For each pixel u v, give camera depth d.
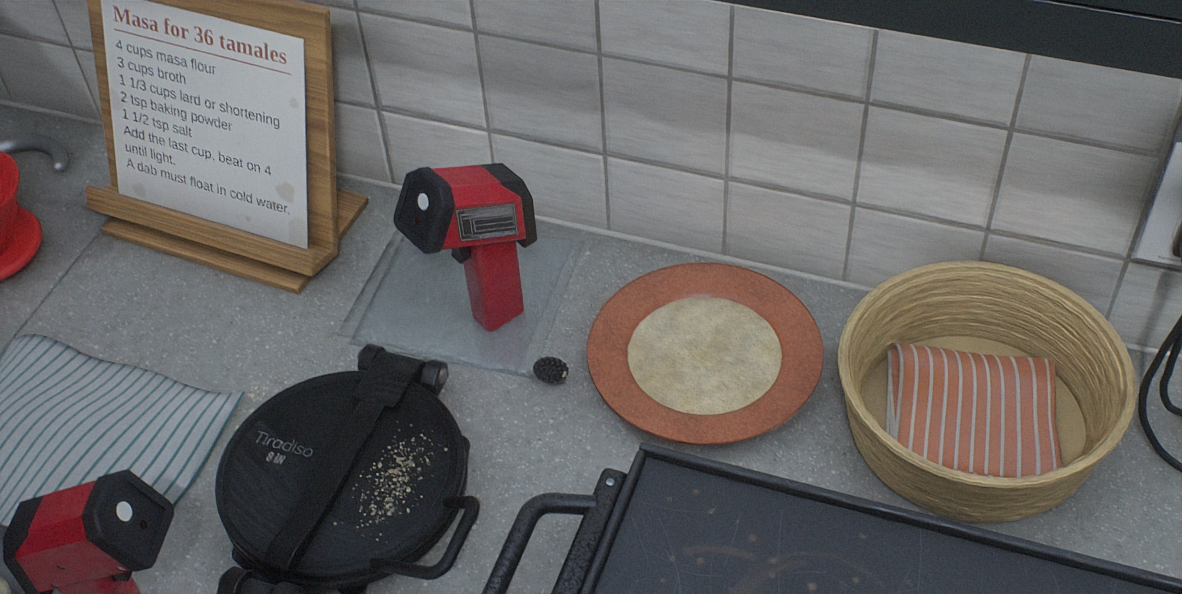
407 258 1.280
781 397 1.130
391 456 1.084
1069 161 1.054
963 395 1.116
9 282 1.282
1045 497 1.025
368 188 1.346
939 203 1.128
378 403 1.113
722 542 1.002
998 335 1.168
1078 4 0.598
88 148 1.404
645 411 1.127
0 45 1.391
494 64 1.182
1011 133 1.053
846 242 1.196
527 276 1.258
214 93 1.216
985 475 1.076
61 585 0.931
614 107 1.171
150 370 1.203
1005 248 1.140
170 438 1.122
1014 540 0.983
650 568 0.990
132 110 1.262
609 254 1.272
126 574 0.951
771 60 1.079
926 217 1.144
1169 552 1.039
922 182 1.118
